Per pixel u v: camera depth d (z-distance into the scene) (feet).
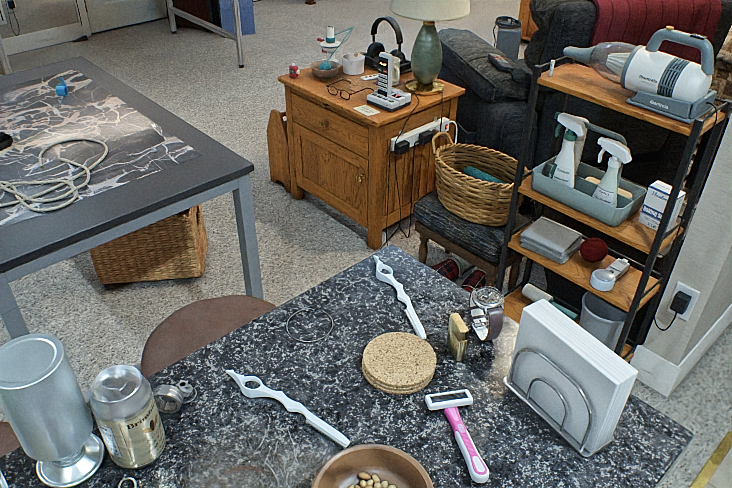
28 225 4.677
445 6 7.115
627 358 6.495
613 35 7.135
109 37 16.245
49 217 4.769
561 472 2.329
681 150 9.006
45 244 4.476
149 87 13.335
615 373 2.186
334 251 8.505
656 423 2.515
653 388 6.526
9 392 1.898
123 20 16.826
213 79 13.720
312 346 2.869
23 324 4.654
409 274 3.311
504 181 7.363
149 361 3.924
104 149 5.705
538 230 6.520
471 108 8.708
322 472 2.160
